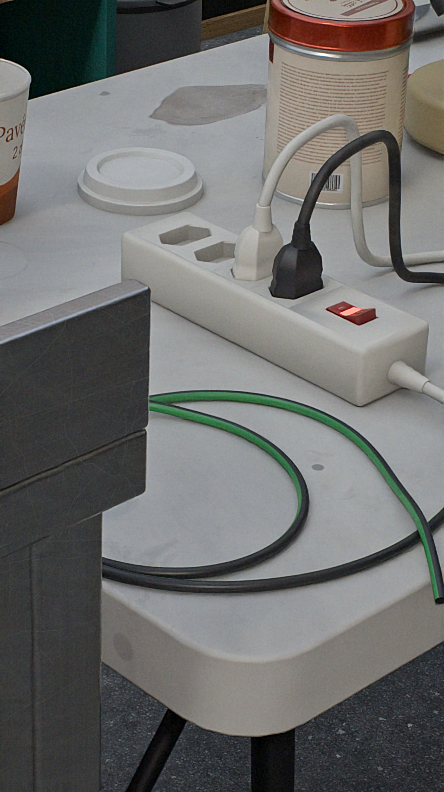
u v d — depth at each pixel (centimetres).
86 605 79.0
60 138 139.0
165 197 128.1
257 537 95.0
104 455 74.5
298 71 126.3
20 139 123.7
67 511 74.2
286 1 127.4
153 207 127.7
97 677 81.2
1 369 69.0
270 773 108.6
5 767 79.7
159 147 138.2
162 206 127.8
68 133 139.9
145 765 134.7
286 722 88.7
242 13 339.7
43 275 119.5
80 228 125.7
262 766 108.6
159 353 111.2
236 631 88.2
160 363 110.1
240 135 140.7
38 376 70.4
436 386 105.5
